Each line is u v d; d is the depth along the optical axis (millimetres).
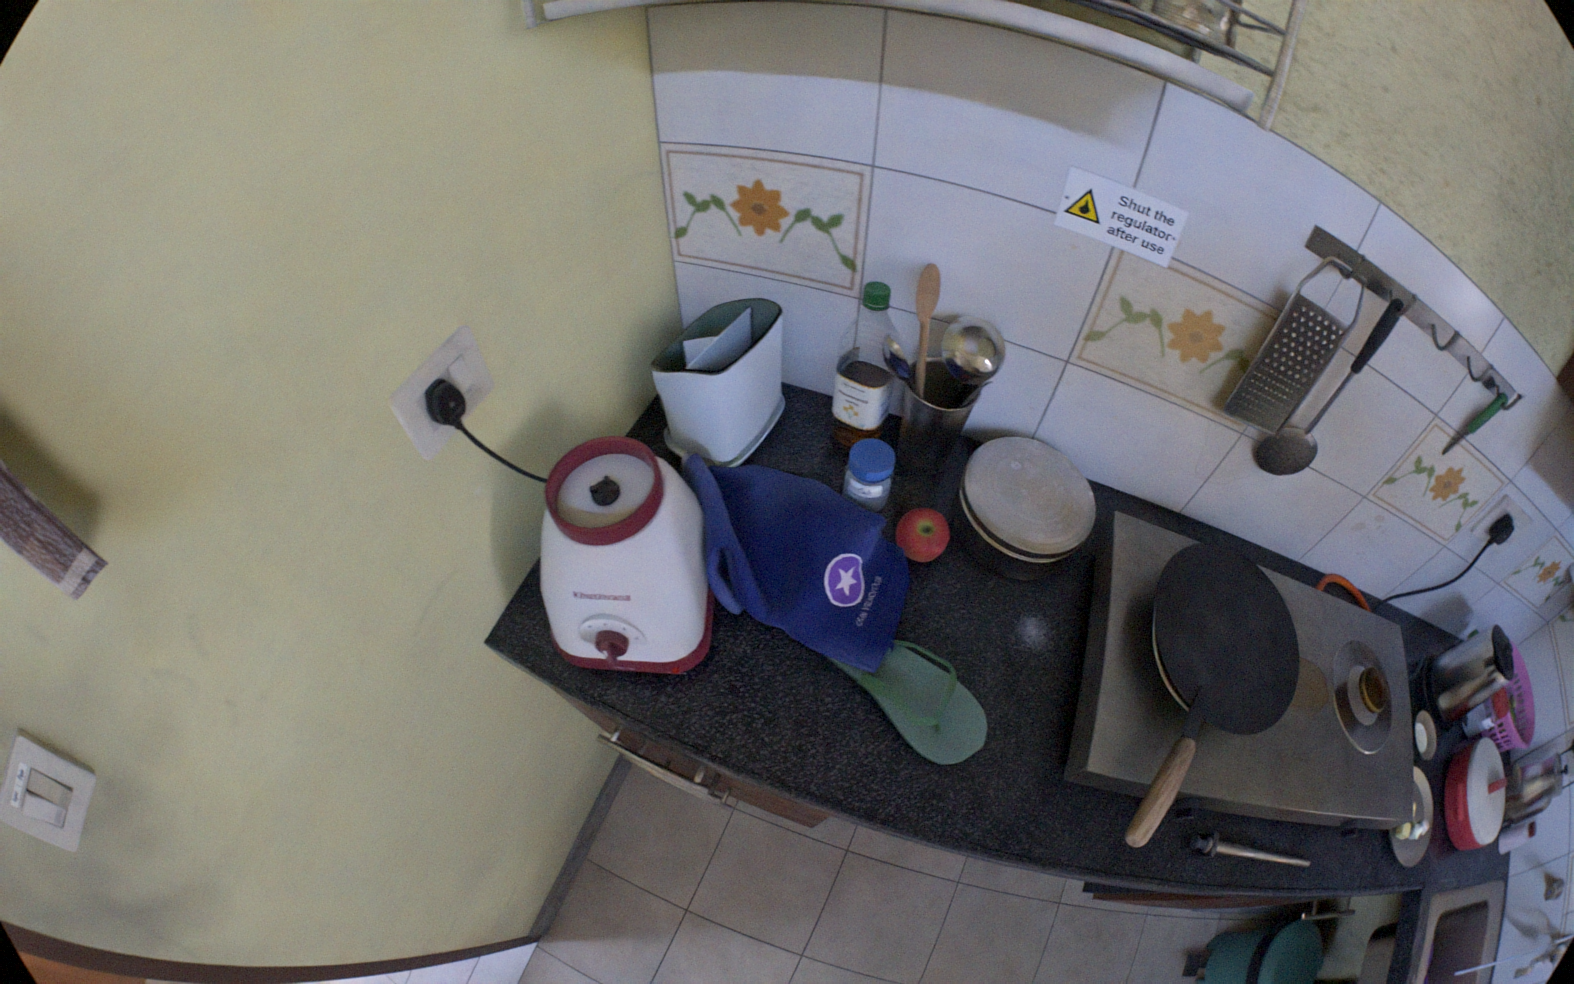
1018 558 664
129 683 170
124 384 155
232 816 258
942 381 770
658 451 832
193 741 228
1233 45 199
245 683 290
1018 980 919
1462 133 153
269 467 298
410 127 311
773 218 685
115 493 160
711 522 632
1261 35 257
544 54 398
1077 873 469
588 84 476
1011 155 501
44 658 91
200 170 158
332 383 341
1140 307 565
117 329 139
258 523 296
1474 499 396
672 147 642
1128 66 364
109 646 154
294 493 328
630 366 801
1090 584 699
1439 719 447
